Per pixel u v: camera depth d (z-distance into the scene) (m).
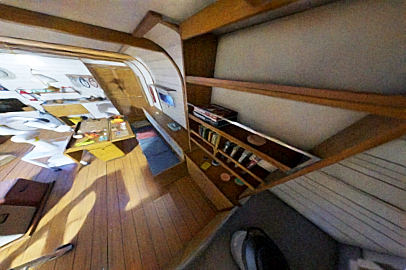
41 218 1.081
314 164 0.265
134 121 2.435
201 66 0.548
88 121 1.822
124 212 1.169
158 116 1.889
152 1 0.295
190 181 1.556
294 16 0.305
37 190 1.224
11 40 0.841
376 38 0.228
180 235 1.031
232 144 0.623
